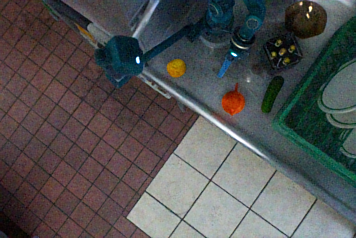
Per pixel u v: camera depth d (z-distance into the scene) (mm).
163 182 1834
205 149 1837
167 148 1859
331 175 926
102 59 552
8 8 2095
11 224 1885
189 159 1838
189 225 1788
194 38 935
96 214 1845
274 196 1763
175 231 1788
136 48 585
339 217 1713
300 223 1731
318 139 920
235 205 1777
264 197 1767
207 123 1858
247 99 982
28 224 1875
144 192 1839
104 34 745
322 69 973
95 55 552
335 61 972
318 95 880
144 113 1905
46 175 1907
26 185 1910
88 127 1924
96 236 1827
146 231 1803
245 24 667
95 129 1918
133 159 1870
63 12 765
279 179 1773
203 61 1013
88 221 1843
